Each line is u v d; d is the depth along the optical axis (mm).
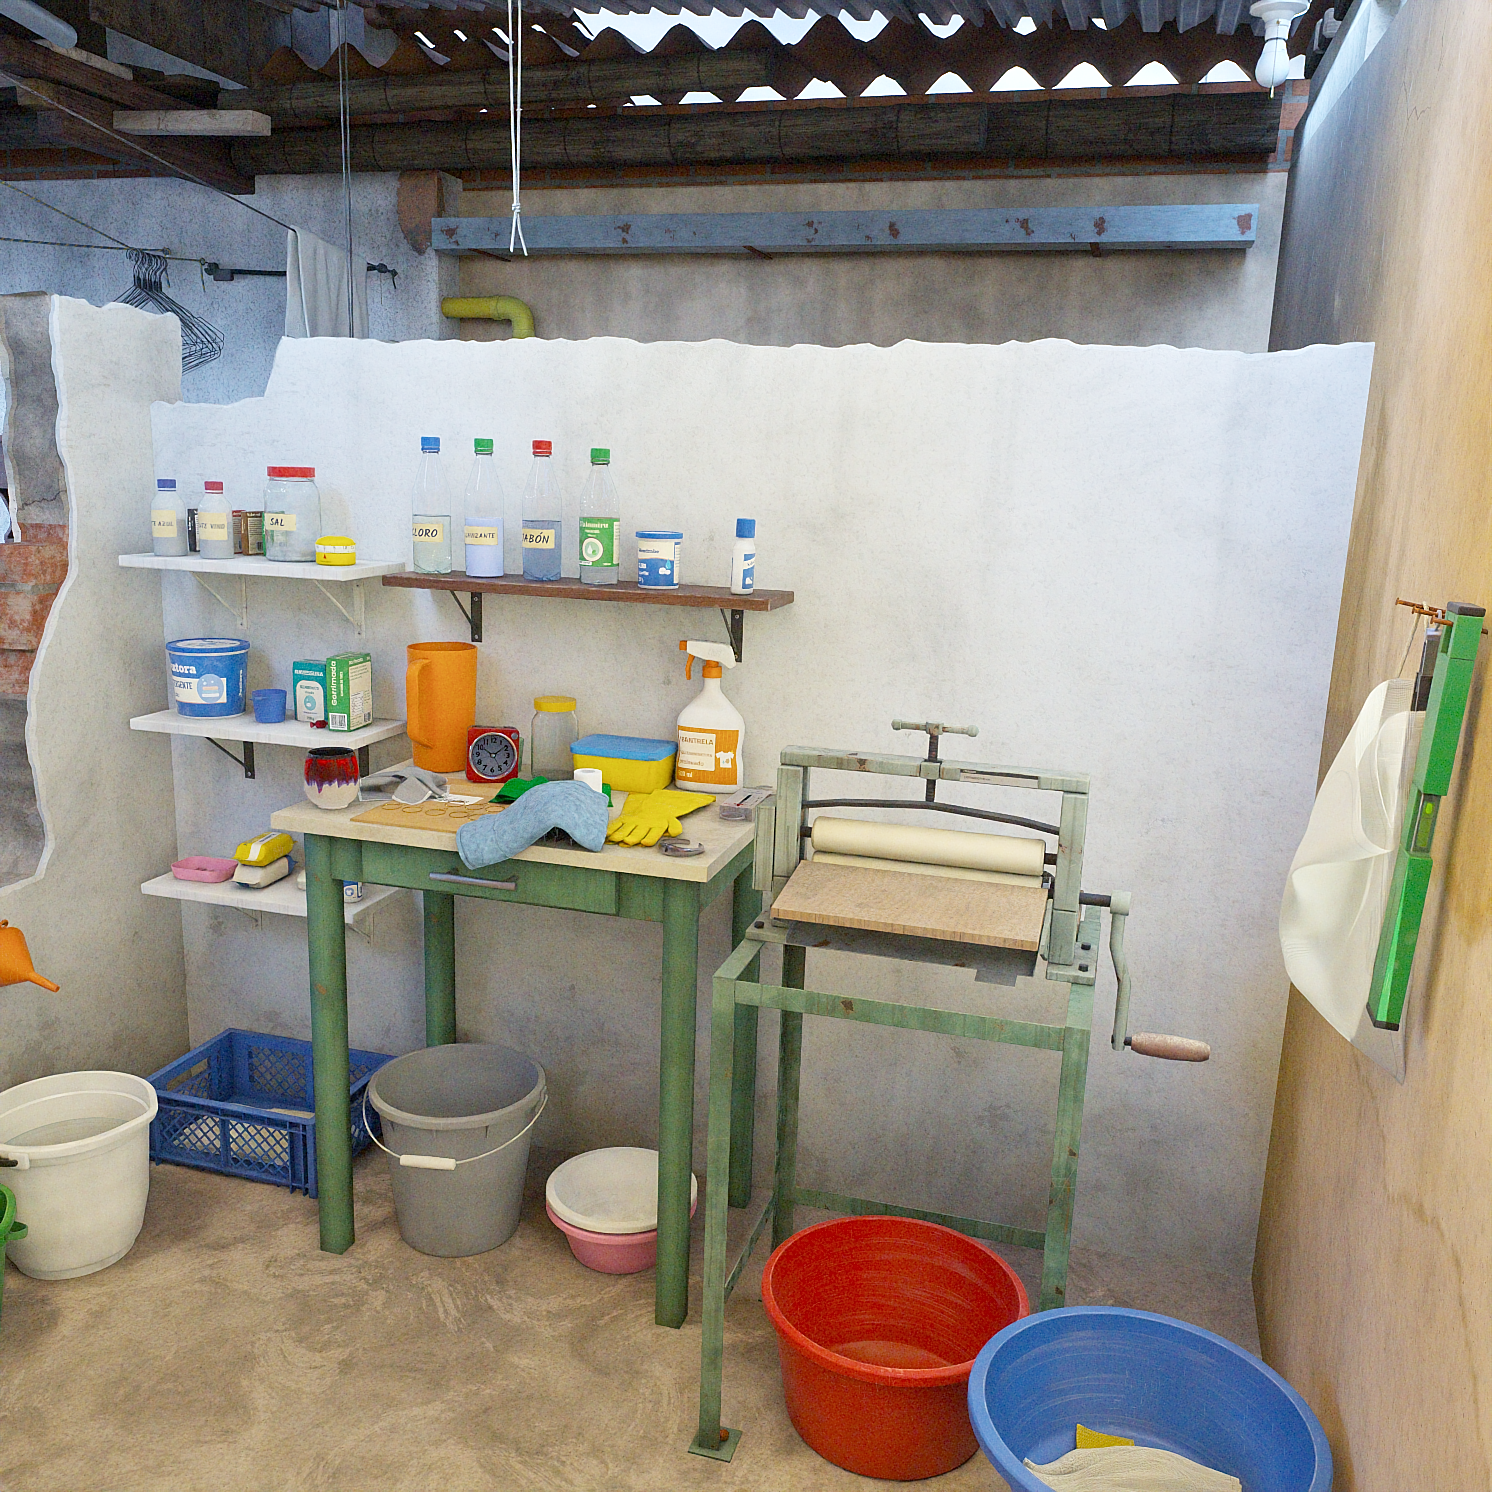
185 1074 2861
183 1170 2532
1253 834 2154
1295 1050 2062
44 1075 2474
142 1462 1808
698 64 3697
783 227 3926
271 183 4472
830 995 1671
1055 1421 1599
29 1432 1855
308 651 2584
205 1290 2178
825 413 2211
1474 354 1343
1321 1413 1590
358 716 2449
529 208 4393
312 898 2152
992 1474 1838
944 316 4093
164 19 3701
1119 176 3882
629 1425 1908
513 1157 2285
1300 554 2050
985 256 4025
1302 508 2036
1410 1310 1229
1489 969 1086
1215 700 2129
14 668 2396
